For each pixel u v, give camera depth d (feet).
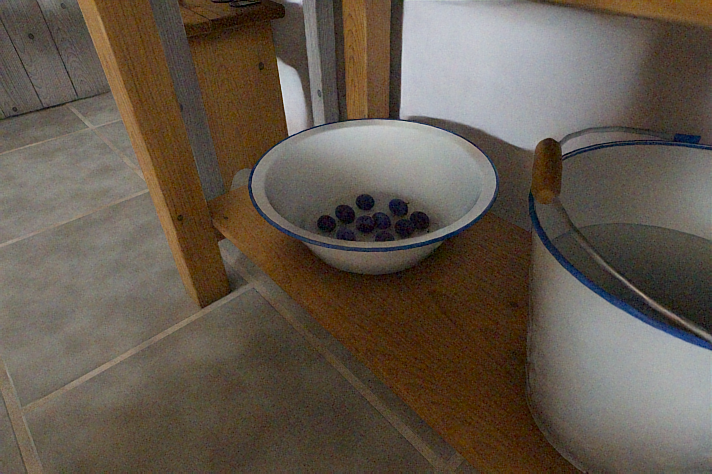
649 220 1.733
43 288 3.271
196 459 2.298
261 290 3.198
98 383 2.653
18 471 2.289
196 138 3.131
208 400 2.546
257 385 2.610
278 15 3.359
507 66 2.683
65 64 5.603
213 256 2.923
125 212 3.969
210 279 2.991
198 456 2.309
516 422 1.729
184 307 3.090
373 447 2.317
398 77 3.371
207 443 2.358
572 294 1.177
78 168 4.573
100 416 2.494
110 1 1.964
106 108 5.701
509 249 2.490
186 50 2.833
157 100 2.267
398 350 1.994
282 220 2.115
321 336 2.867
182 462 2.289
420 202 2.831
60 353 2.828
